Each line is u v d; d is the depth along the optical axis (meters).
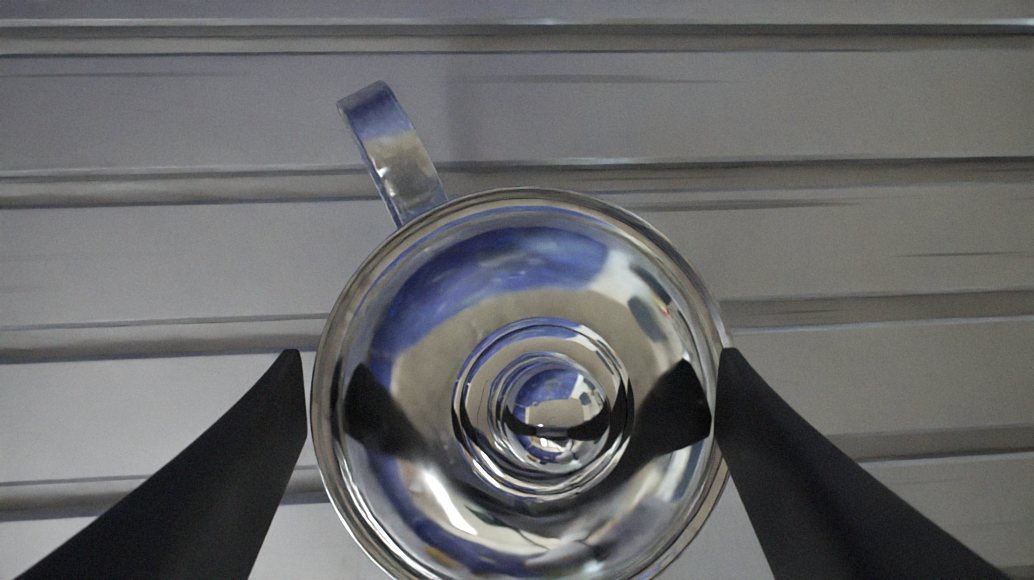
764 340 0.269
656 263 0.181
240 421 0.140
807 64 0.275
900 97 0.278
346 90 0.259
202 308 0.251
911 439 0.285
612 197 0.266
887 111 0.277
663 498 0.170
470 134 0.262
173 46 0.265
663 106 0.269
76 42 0.262
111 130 0.251
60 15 0.251
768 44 0.287
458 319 0.165
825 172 0.287
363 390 0.168
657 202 0.267
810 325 0.272
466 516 0.164
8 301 0.245
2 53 0.260
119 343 0.259
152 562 0.104
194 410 0.249
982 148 0.280
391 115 0.183
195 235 0.252
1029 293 0.292
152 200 0.262
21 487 0.254
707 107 0.271
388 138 0.182
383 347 0.167
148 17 0.253
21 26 0.251
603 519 0.166
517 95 0.264
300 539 0.250
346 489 0.177
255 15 0.257
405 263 0.176
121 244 0.249
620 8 0.269
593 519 0.166
